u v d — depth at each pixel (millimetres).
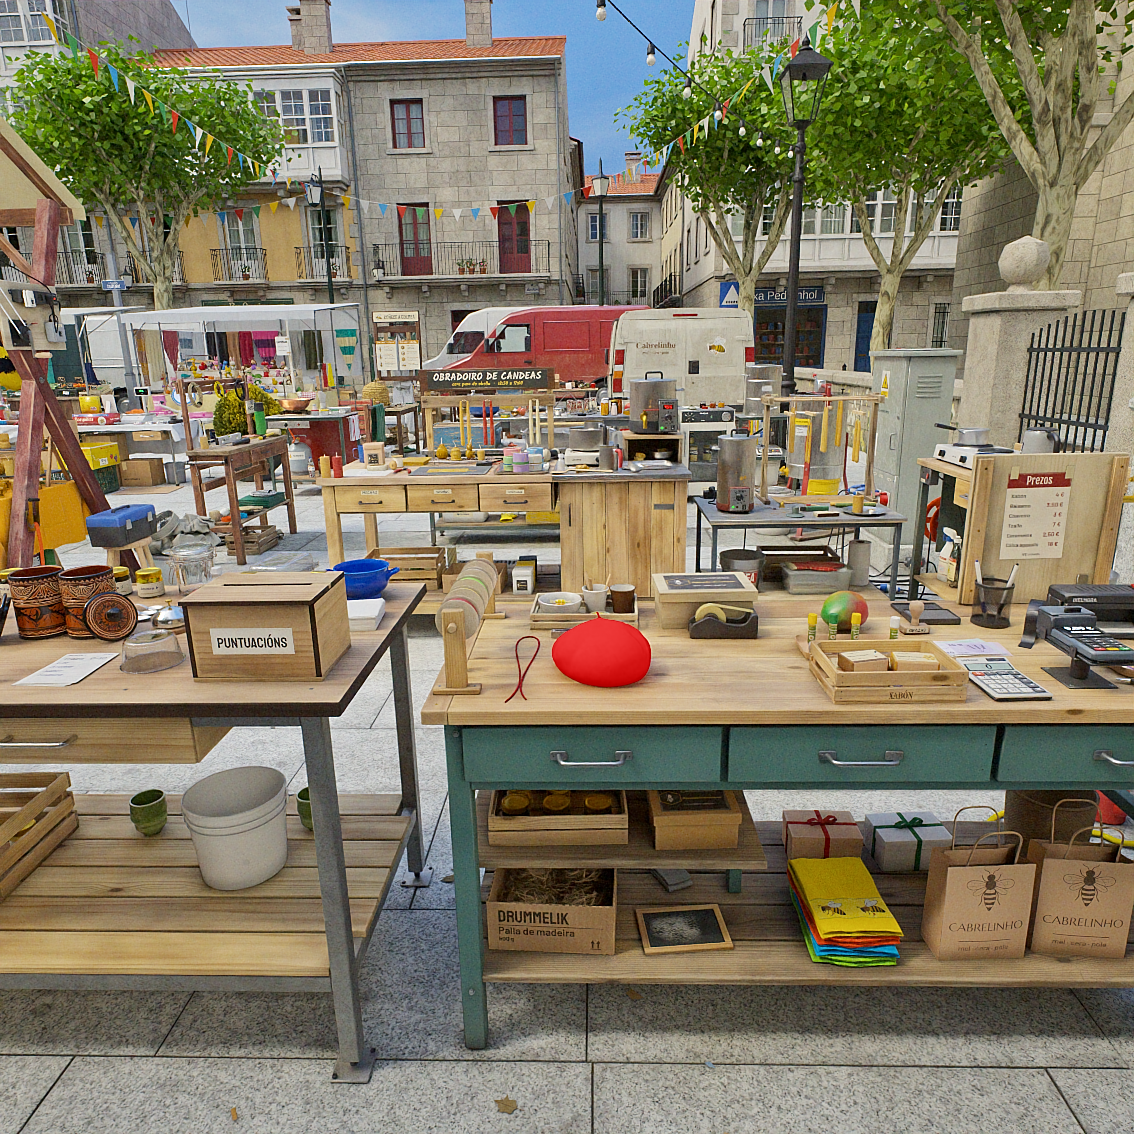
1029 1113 1510
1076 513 1885
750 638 1749
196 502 5519
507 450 3970
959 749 1425
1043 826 1849
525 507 3773
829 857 1928
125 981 1579
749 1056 1644
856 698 1416
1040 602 1695
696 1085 1581
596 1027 1722
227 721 1417
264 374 13706
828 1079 1588
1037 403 6597
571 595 1933
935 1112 1516
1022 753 1423
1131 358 5023
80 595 1656
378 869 1854
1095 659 1405
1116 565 2933
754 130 16327
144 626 1760
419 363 11723
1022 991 1794
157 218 18556
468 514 6075
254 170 18737
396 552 4384
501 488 3752
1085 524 1892
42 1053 1685
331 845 1474
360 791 2674
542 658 1665
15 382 4539
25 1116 1544
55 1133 1509
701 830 1611
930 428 4823
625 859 1595
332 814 1459
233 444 5684
